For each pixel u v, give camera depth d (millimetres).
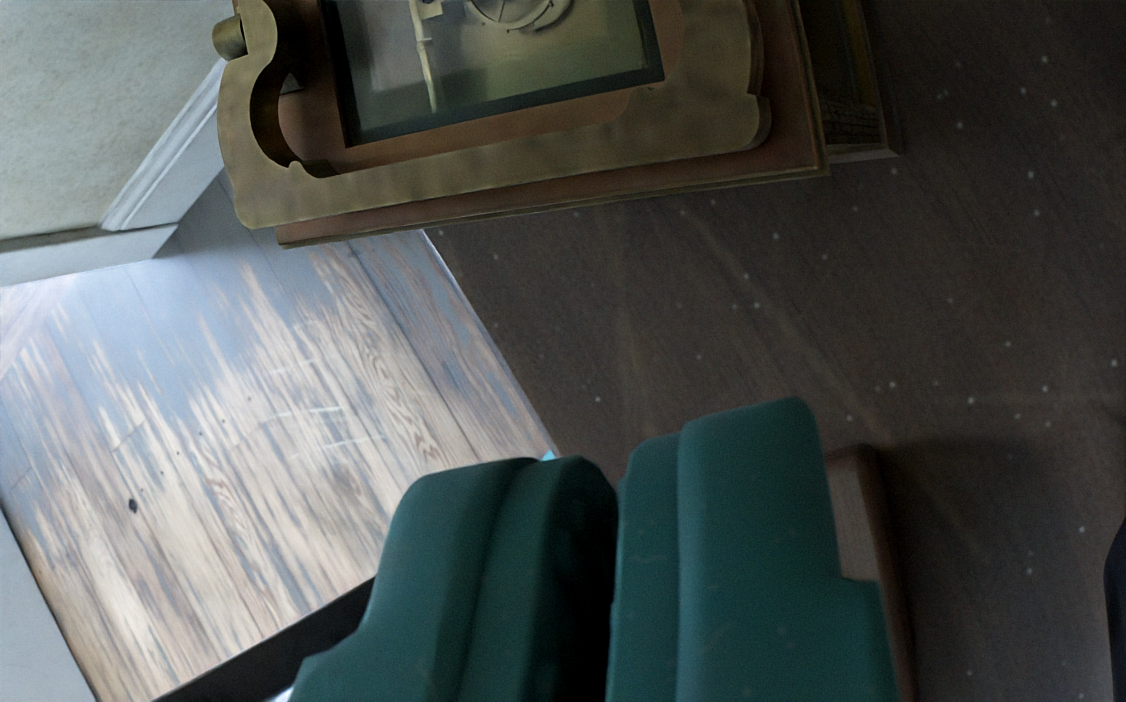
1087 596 132
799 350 182
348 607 671
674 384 208
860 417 173
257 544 1472
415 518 52
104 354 1672
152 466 1633
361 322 1234
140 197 1327
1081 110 121
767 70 83
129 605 1777
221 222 1390
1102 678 128
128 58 1030
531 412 241
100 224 1363
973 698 155
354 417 1275
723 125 80
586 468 55
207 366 1477
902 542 168
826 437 180
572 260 223
